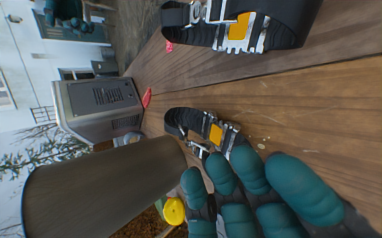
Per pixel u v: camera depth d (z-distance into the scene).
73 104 0.482
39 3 4.114
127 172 0.272
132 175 0.275
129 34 2.929
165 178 0.322
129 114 0.570
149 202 0.307
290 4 0.063
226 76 0.193
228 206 0.062
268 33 0.120
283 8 0.064
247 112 0.179
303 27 0.068
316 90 0.117
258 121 0.169
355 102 0.101
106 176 0.250
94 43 5.001
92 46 4.977
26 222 0.177
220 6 0.098
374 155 0.099
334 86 0.108
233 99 0.192
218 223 0.188
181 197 0.481
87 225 0.218
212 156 0.069
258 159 0.052
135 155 0.304
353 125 0.104
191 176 0.069
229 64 0.184
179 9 0.134
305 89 0.123
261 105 0.161
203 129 0.233
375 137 0.097
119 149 0.314
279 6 0.065
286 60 0.130
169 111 0.236
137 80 0.595
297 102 0.131
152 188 0.299
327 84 0.111
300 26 0.067
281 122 0.147
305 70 0.120
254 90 0.163
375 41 0.088
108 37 5.263
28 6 3.982
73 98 0.492
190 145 0.184
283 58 0.132
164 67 0.348
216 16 0.100
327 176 0.125
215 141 0.215
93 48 4.999
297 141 0.139
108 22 4.592
